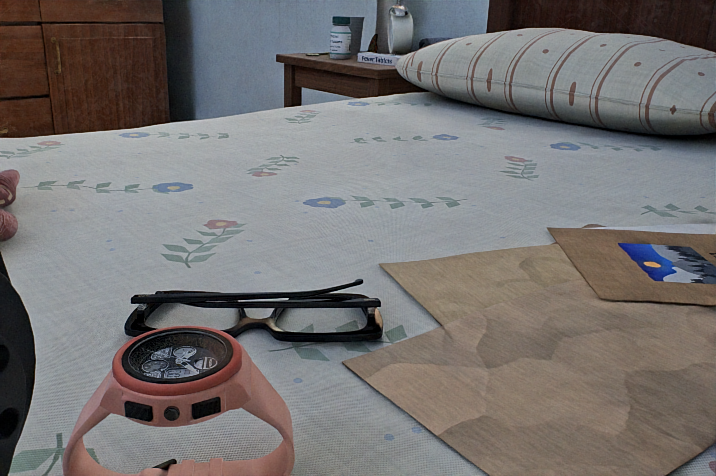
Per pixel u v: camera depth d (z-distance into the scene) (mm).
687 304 438
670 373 357
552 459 288
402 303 433
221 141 926
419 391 334
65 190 657
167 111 2708
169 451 288
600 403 328
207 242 529
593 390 339
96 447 288
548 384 343
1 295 133
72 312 403
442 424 310
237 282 455
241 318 392
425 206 646
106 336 379
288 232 560
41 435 295
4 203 573
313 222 588
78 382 334
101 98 2516
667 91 915
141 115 2638
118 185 688
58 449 286
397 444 296
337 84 1593
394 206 646
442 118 1096
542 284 459
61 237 532
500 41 1128
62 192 650
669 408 327
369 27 2000
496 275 471
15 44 2276
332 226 582
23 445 288
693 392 341
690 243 551
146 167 770
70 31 2381
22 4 2257
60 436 294
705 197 698
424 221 592
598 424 311
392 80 1518
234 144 909
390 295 444
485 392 335
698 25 1277
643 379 351
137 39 2545
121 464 279
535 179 751
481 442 299
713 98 901
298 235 552
